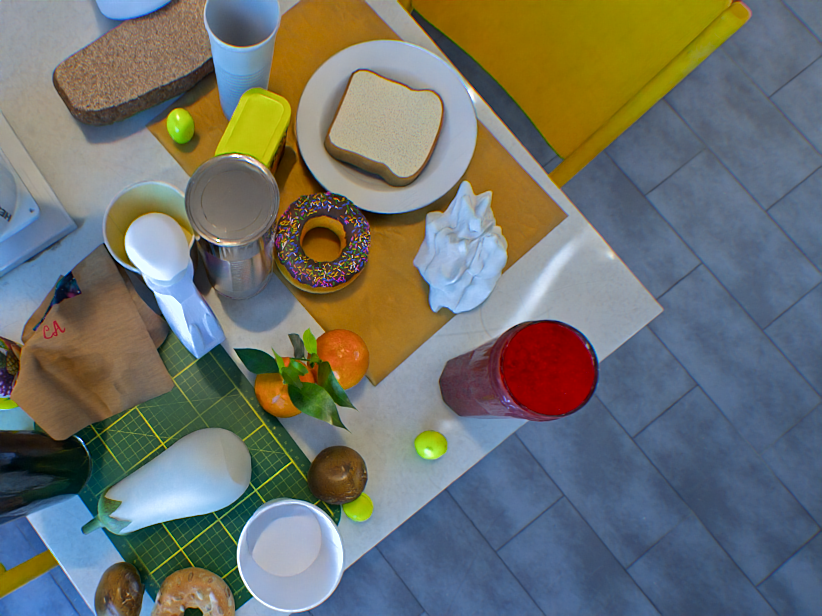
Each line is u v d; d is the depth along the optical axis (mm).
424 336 368
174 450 297
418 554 1083
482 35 538
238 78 327
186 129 359
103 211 378
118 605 303
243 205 263
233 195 264
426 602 1073
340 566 292
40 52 391
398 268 373
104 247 311
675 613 1070
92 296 311
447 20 550
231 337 368
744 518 1089
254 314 370
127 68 357
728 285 1142
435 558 1082
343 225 346
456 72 389
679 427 1110
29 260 374
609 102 473
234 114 333
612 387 1119
